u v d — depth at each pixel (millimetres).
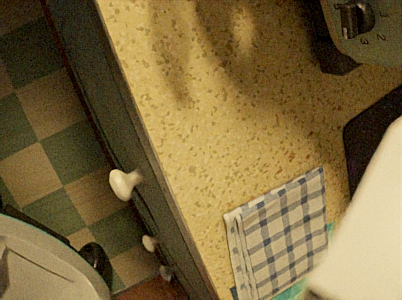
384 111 307
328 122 277
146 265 1308
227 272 276
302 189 276
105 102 361
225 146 238
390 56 182
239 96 231
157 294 1380
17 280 776
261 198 263
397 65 188
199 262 269
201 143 229
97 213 1152
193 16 200
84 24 243
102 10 175
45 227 1007
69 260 831
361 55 205
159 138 214
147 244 583
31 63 915
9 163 966
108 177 1133
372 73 288
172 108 212
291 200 276
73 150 1053
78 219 1126
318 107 267
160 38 195
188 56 206
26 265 779
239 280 282
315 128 272
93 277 890
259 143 250
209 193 243
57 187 1061
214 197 247
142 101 202
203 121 224
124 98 221
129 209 1203
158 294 1382
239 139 241
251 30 220
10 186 986
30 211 1039
